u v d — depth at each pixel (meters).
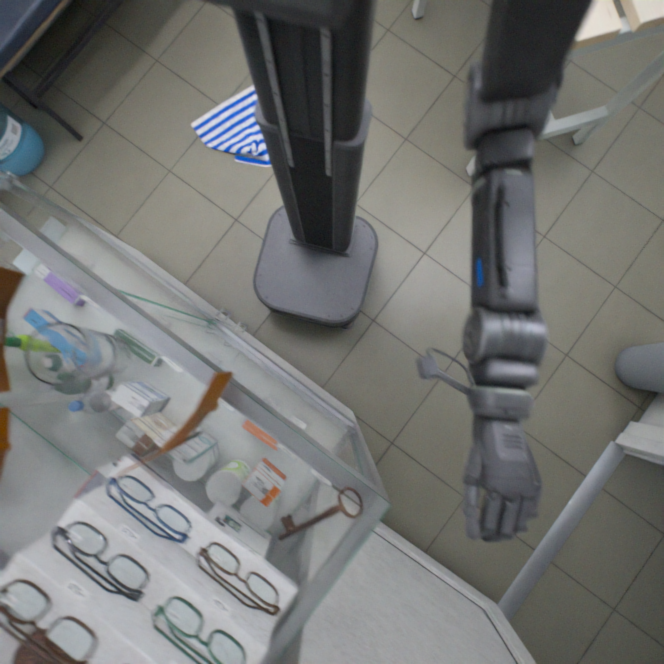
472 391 0.360
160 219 1.543
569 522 1.448
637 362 1.377
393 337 1.507
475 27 1.601
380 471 1.470
